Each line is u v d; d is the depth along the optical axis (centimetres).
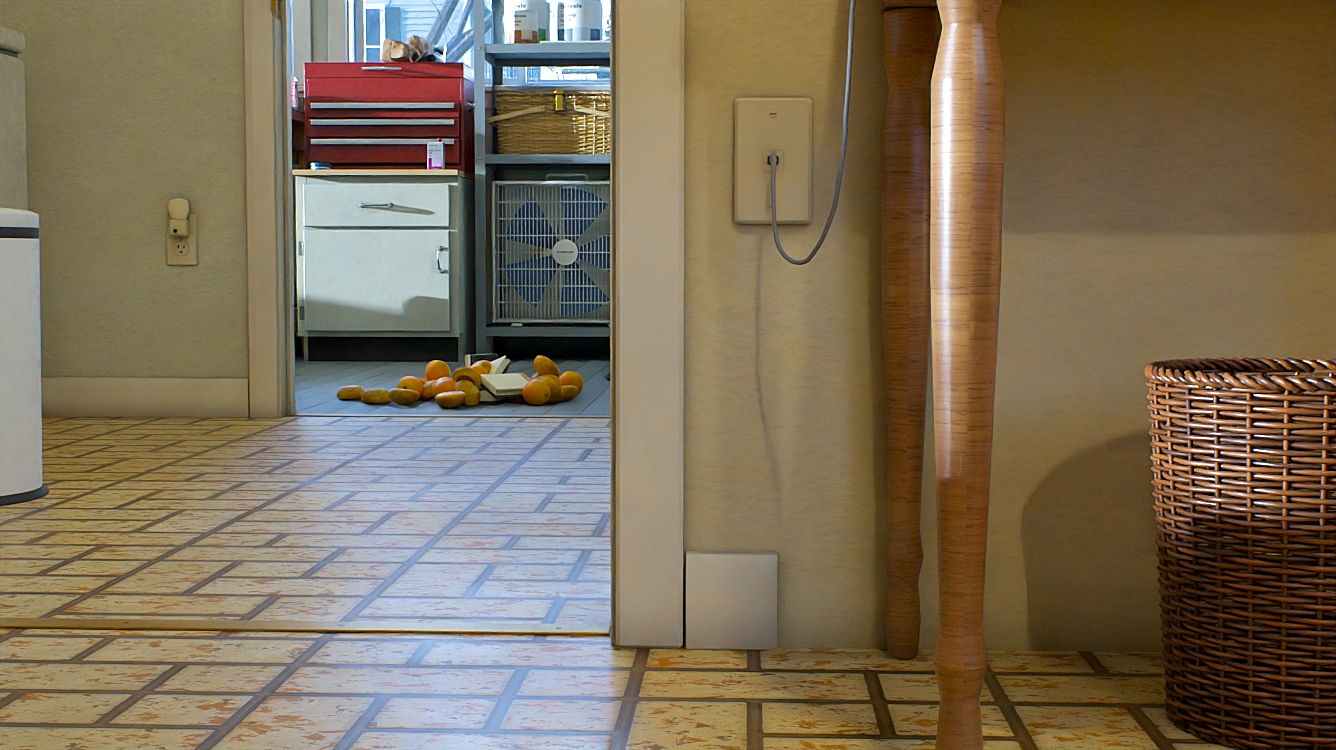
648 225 154.6
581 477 280.6
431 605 177.1
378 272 581.5
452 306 582.8
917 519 152.7
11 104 363.9
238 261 381.2
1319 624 121.1
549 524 231.1
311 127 592.3
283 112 383.1
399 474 284.0
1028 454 156.0
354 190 580.0
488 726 131.4
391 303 582.1
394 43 587.2
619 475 156.3
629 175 154.4
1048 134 154.0
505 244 636.9
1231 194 153.6
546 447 324.9
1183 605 128.6
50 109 380.7
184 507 246.1
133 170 380.8
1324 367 140.9
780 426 156.8
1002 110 109.3
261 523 231.4
